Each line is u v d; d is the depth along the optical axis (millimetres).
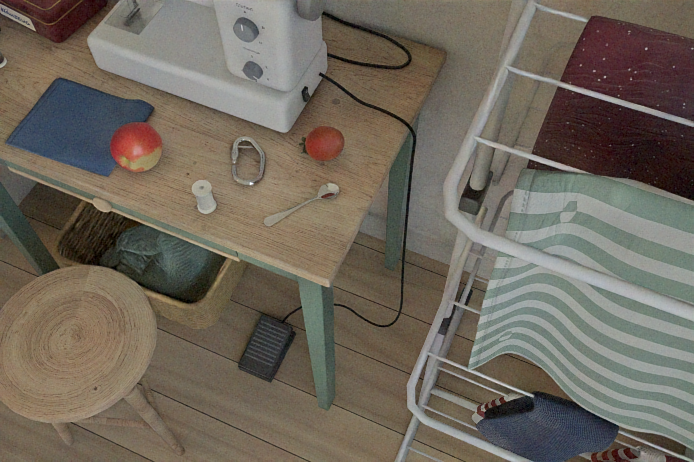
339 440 1706
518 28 579
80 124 1242
